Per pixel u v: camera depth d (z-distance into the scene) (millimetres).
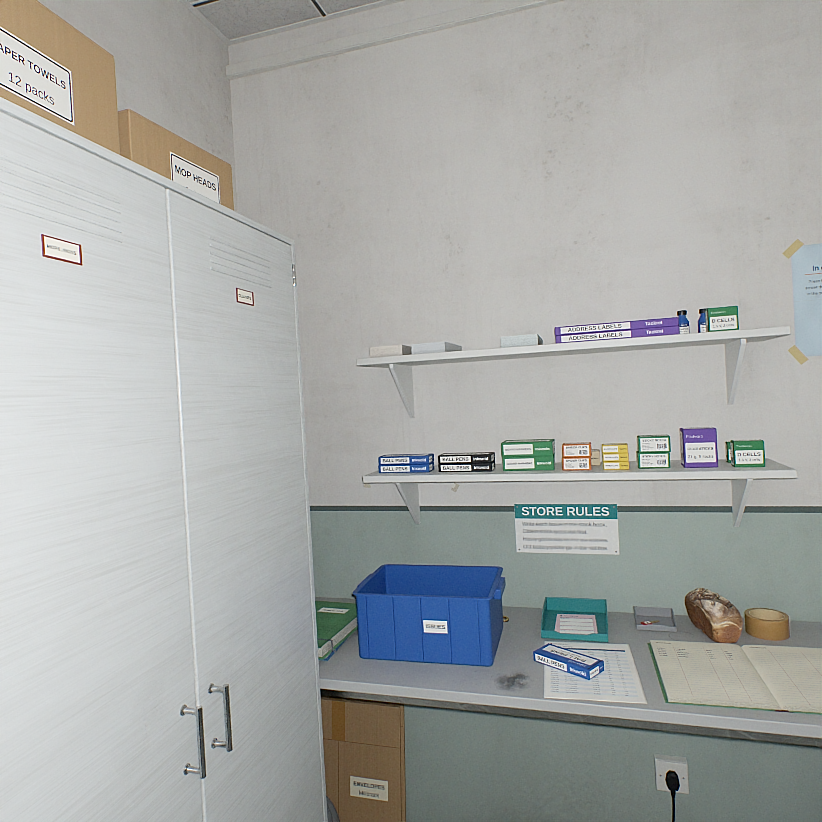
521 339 1607
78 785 759
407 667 1473
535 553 1839
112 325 850
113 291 855
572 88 1769
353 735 1986
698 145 1676
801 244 1609
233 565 1102
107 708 809
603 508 1774
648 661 1435
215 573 1049
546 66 1789
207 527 1034
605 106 1744
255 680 1152
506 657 1499
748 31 1632
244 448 1155
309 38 2009
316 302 2029
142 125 1111
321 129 2006
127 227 887
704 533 1700
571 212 1780
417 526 1947
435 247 1903
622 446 1577
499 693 1322
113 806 810
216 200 1304
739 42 1639
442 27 1866
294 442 1348
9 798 671
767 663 1368
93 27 1517
